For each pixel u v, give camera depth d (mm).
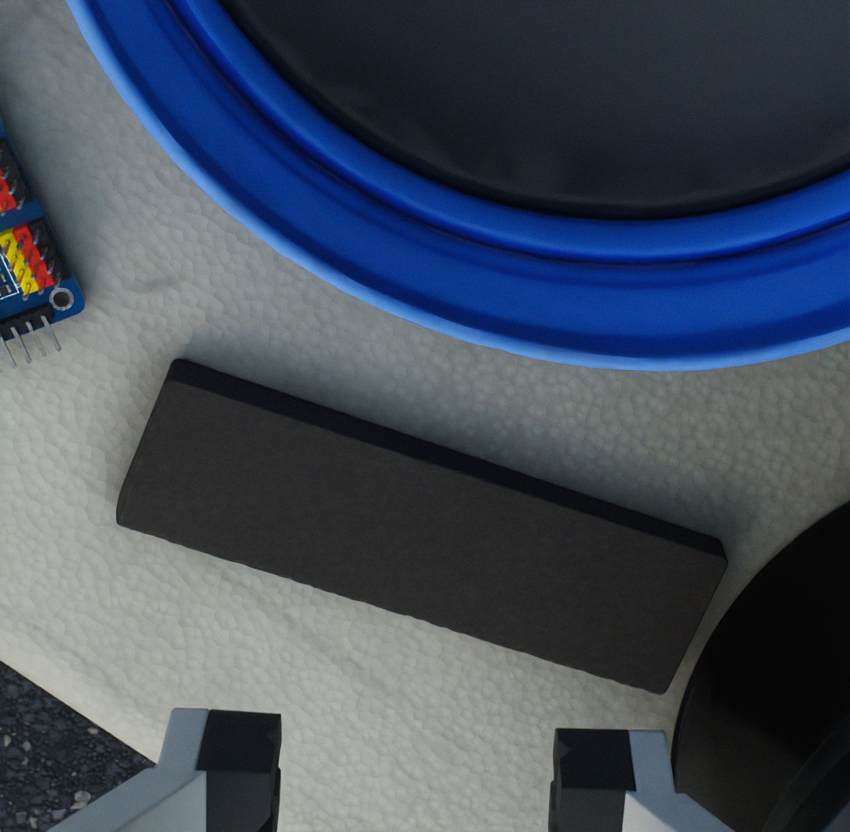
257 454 326
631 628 343
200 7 293
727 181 318
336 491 329
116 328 323
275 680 351
